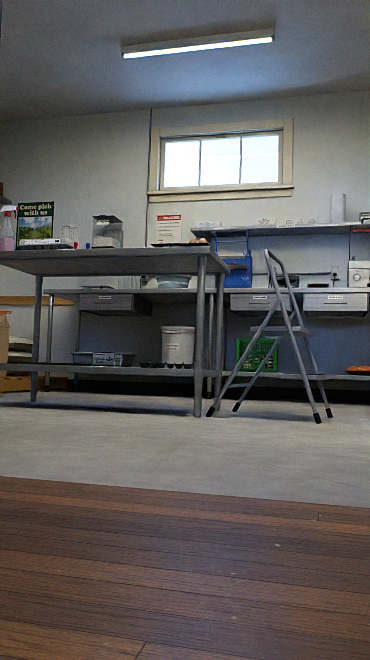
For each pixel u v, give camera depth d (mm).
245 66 4695
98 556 711
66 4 3959
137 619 537
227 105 5334
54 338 5587
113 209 5539
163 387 5270
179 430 2181
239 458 1535
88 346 5491
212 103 5367
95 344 5475
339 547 778
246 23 4113
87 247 3235
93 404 3491
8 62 4747
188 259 2951
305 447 1801
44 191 5743
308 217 5065
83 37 4352
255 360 4596
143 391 5315
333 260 4981
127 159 5544
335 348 4918
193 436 2001
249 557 725
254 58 4571
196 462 1448
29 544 750
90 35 4322
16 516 885
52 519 875
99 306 4752
